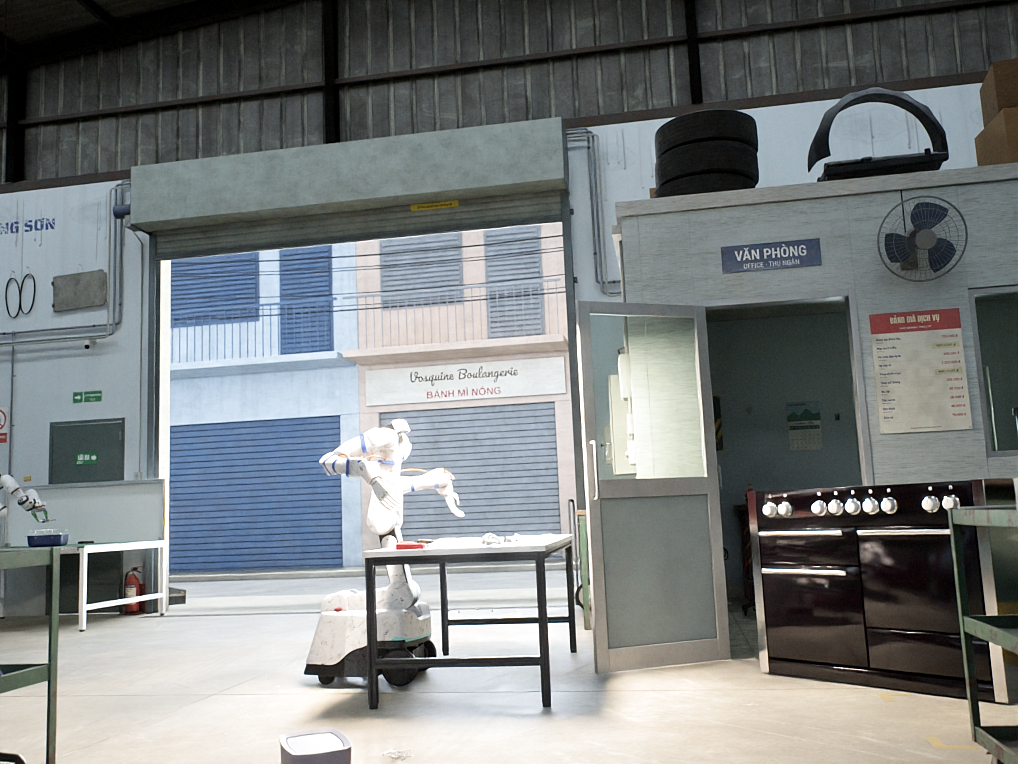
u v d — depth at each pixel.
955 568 2.833
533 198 9.214
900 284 5.205
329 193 9.216
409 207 9.434
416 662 4.201
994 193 5.177
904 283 5.202
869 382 5.169
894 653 4.116
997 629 2.509
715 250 5.414
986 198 5.181
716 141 5.672
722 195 5.418
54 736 2.618
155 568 9.528
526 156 8.899
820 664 4.421
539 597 4.148
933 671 3.975
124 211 9.706
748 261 5.363
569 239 9.079
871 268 5.244
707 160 5.657
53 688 2.627
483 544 4.448
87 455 9.830
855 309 5.228
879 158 5.560
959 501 3.918
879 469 5.101
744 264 5.365
